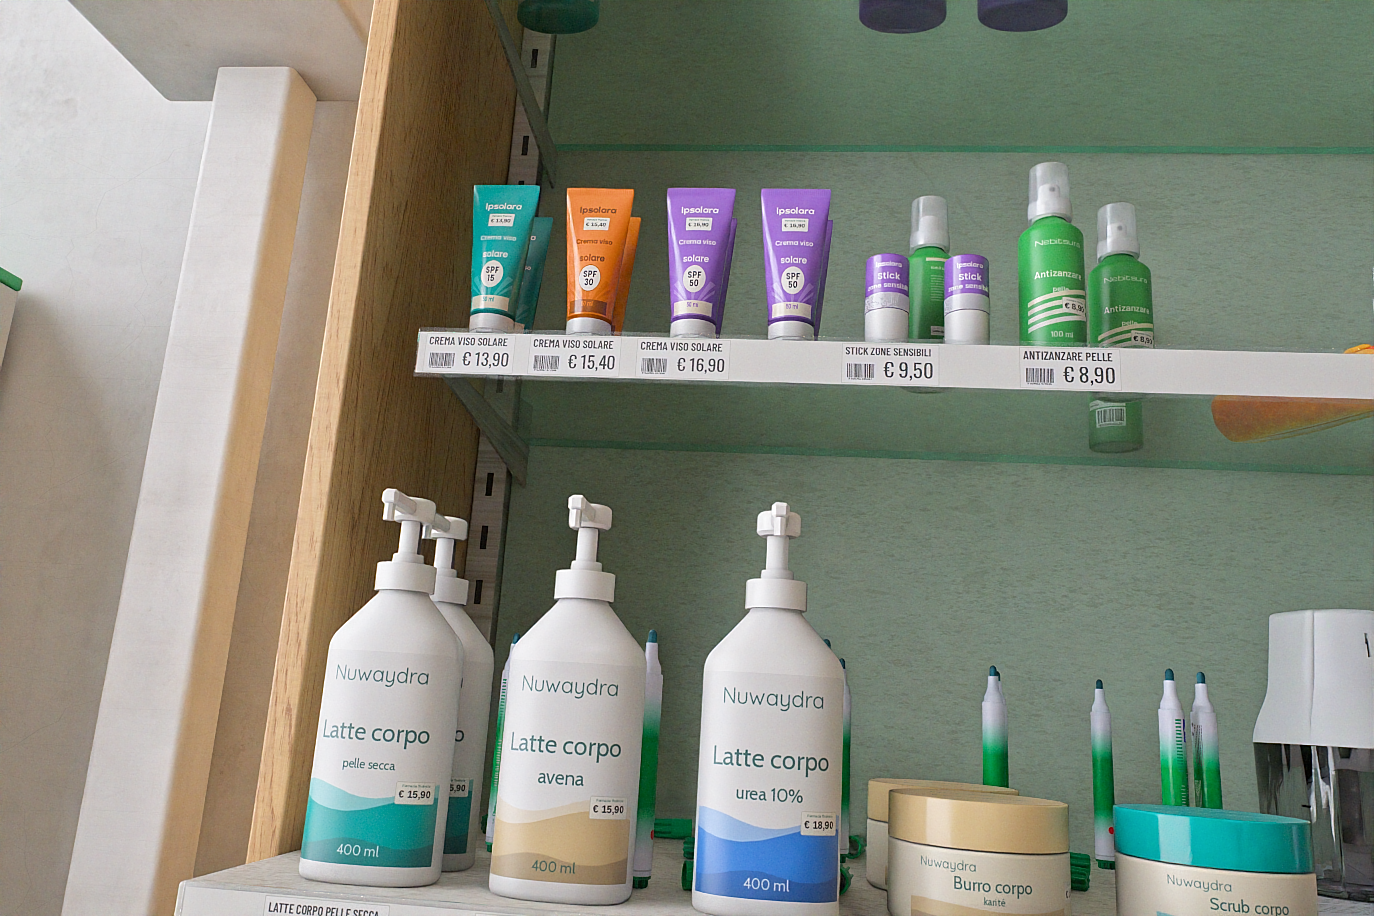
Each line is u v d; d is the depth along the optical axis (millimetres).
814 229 754
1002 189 1027
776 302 736
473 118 952
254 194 998
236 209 996
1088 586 928
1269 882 499
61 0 1212
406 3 784
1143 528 935
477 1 952
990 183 1030
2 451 1080
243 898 513
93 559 1041
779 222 758
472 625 647
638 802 593
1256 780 877
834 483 972
